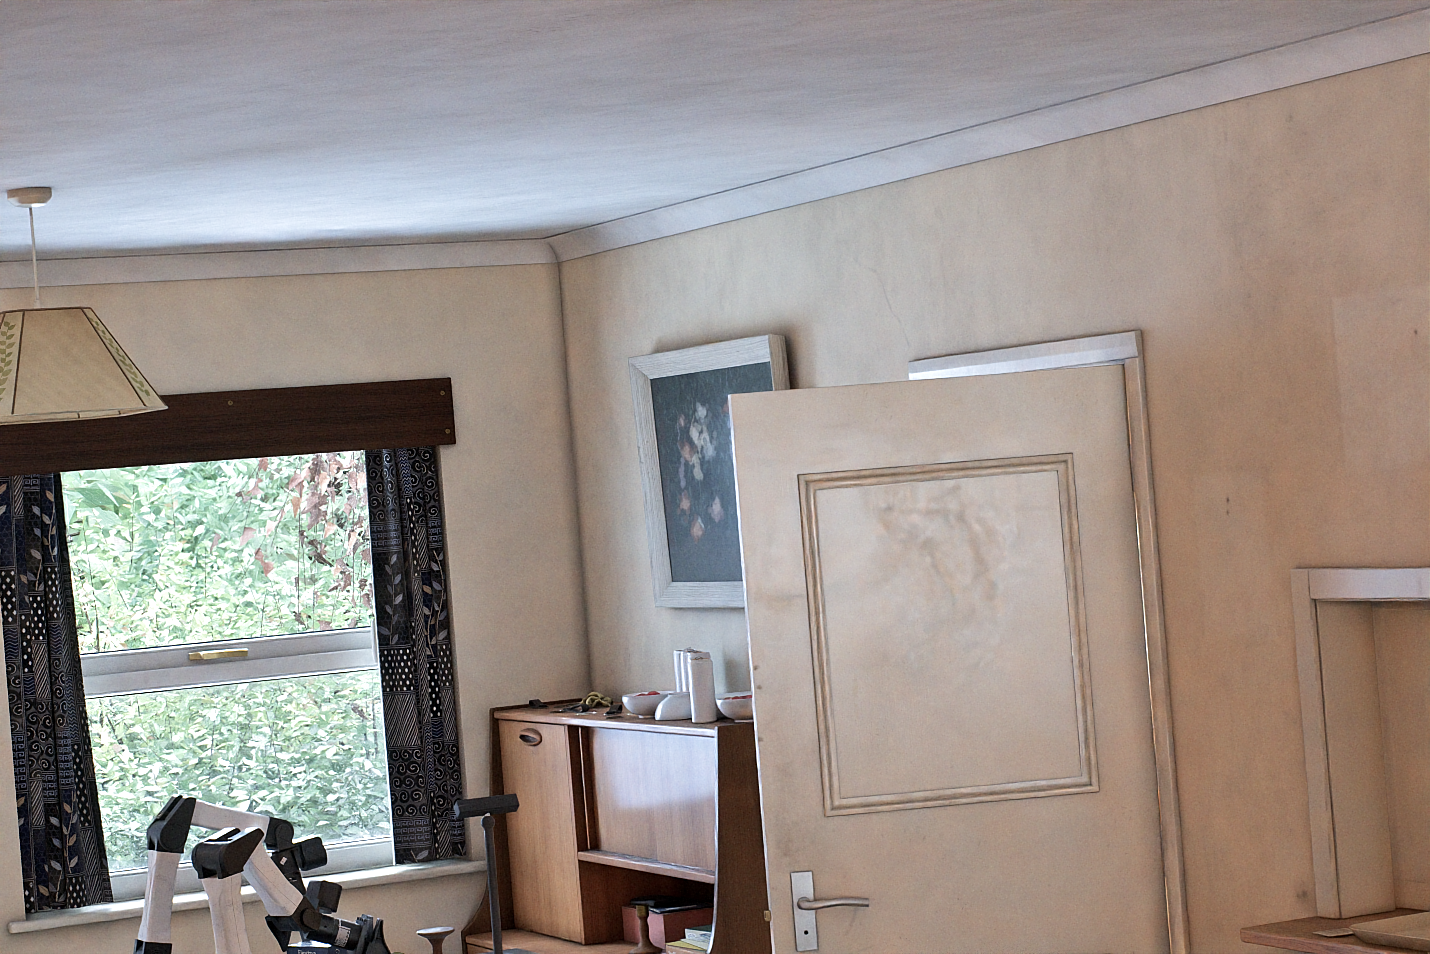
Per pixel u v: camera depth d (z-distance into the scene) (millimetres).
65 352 6221
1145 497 6157
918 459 6162
